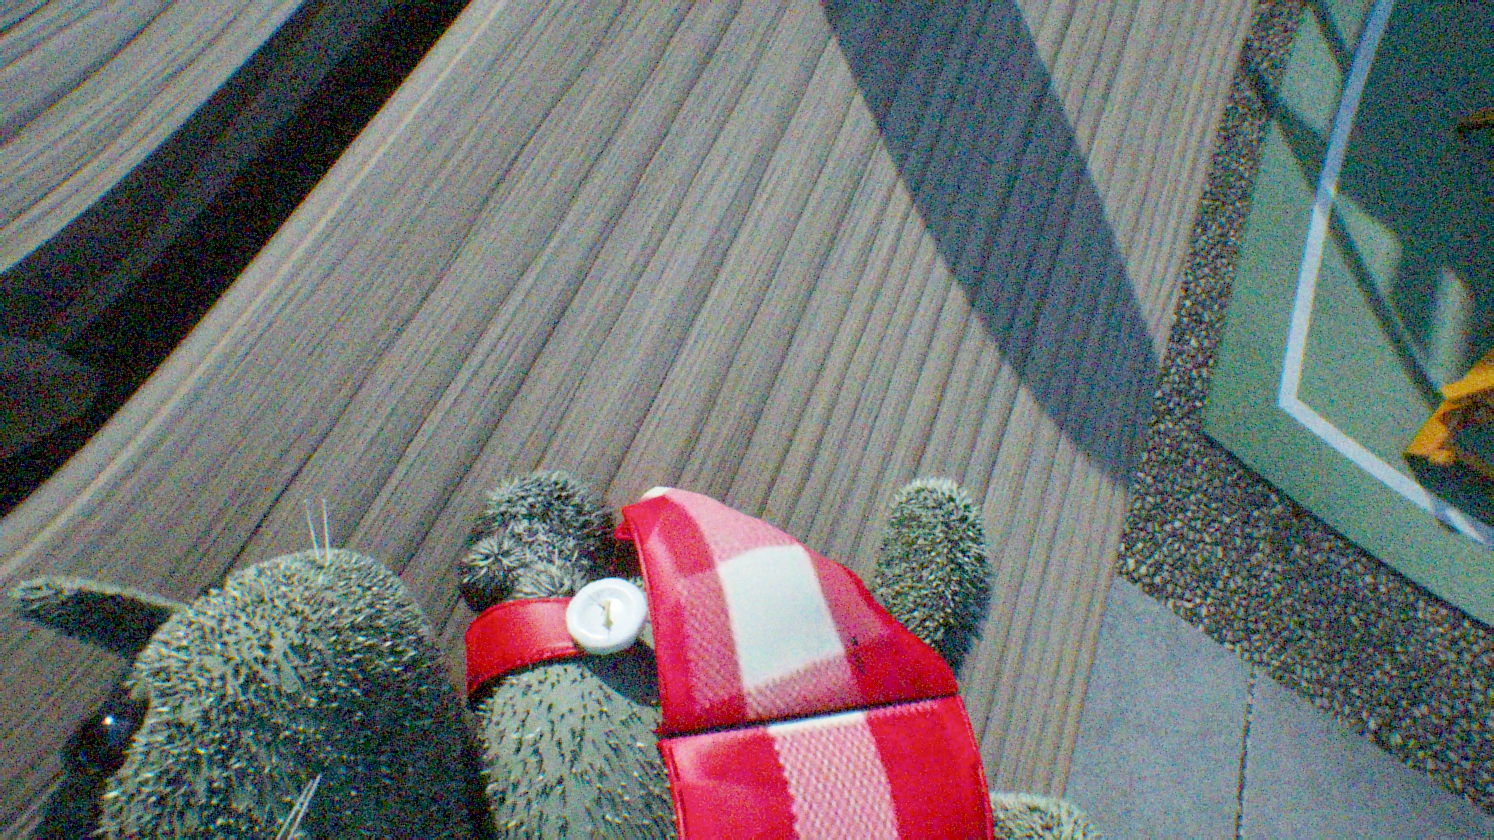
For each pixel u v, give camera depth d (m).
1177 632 1.191
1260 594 1.289
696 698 0.056
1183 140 0.142
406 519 0.075
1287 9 1.714
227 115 0.078
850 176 0.108
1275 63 1.662
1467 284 1.725
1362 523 1.426
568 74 0.093
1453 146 1.815
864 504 0.097
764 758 0.056
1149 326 0.127
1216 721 1.183
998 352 0.112
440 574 0.075
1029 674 0.102
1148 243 0.132
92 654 0.064
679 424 0.089
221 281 0.091
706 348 0.093
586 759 0.053
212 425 0.070
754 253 0.099
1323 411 1.459
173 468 0.068
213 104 0.077
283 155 0.087
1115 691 1.115
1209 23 0.153
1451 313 1.684
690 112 0.099
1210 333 1.388
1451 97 1.847
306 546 0.071
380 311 0.078
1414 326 1.631
